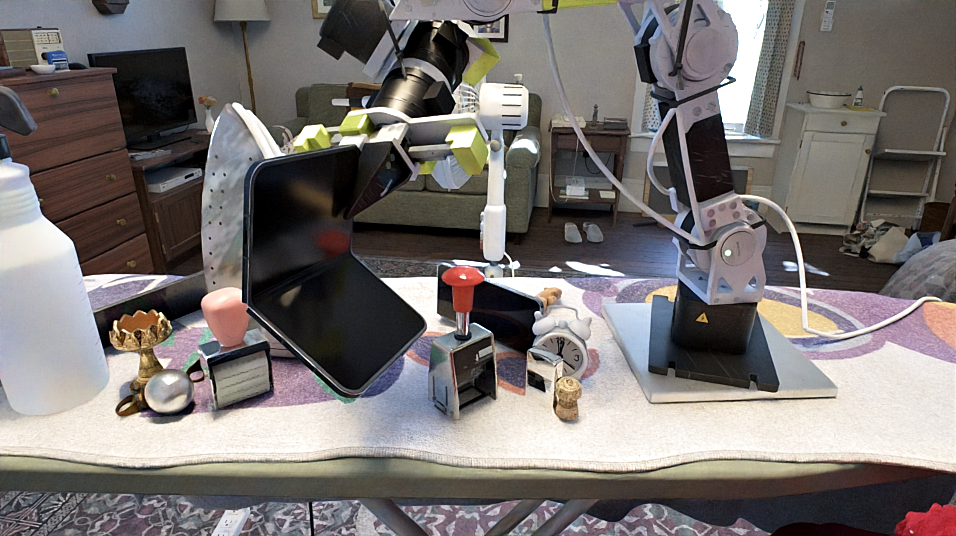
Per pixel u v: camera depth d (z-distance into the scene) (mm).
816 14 3504
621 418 554
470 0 452
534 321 622
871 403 578
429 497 499
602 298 791
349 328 380
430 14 454
